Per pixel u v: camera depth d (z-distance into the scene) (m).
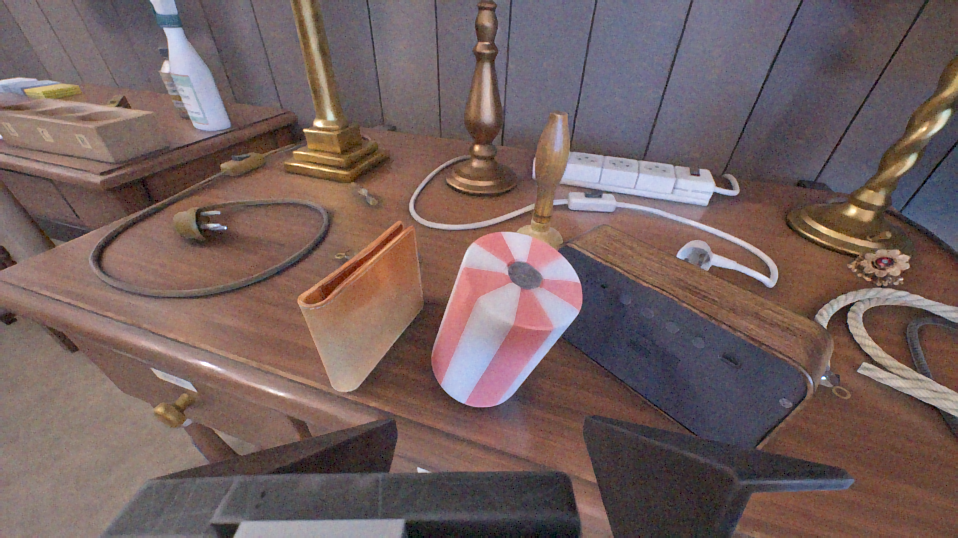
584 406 0.255
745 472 0.060
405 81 0.802
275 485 0.055
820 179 0.664
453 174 0.533
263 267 0.370
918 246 0.438
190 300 0.329
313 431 0.306
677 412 0.240
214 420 0.379
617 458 0.113
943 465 0.229
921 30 0.522
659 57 0.636
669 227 0.458
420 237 0.423
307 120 0.941
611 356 0.266
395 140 0.694
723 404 0.212
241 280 0.344
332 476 0.056
